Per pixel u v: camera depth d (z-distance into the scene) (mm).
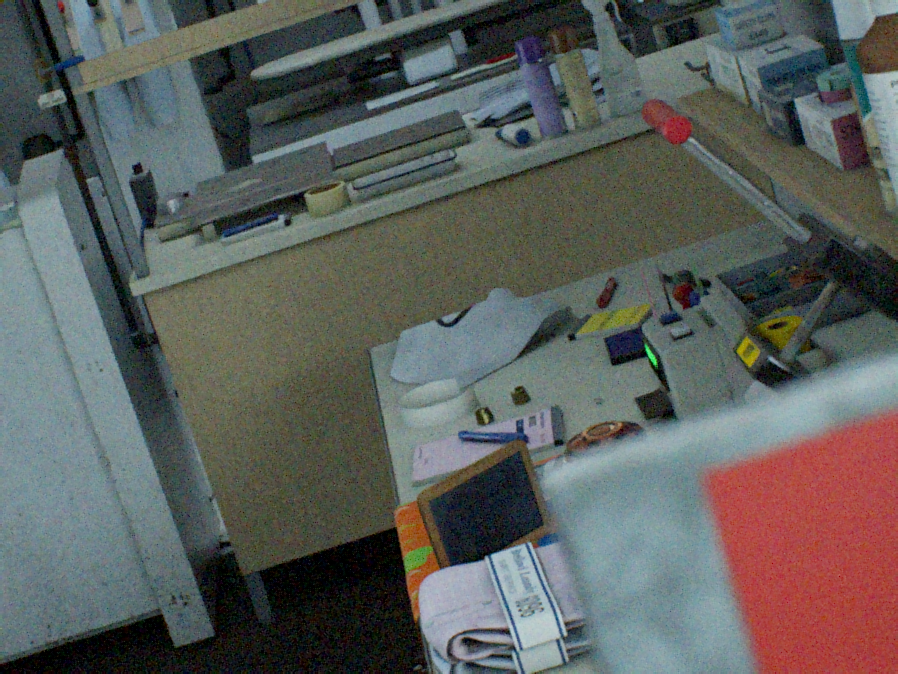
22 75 7935
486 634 2261
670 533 275
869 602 278
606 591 276
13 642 5143
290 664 4893
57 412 5032
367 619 5000
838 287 2020
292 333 5010
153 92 7089
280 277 4982
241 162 8038
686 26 6834
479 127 5436
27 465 5055
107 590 5126
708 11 6873
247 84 7980
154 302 4981
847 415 273
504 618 2293
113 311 5182
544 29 7410
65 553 5103
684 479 274
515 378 3303
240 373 5024
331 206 4993
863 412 273
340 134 6901
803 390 275
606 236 4997
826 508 275
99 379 4979
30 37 4851
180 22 7596
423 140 5288
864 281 1969
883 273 1968
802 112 2476
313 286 4990
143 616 5165
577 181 4968
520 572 2404
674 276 3289
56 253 4914
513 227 4983
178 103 7430
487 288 5010
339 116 6990
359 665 4771
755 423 273
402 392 3423
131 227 4941
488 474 2594
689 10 6870
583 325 3429
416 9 7543
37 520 5083
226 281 4978
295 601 5256
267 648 5021
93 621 5141
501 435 2990
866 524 276
